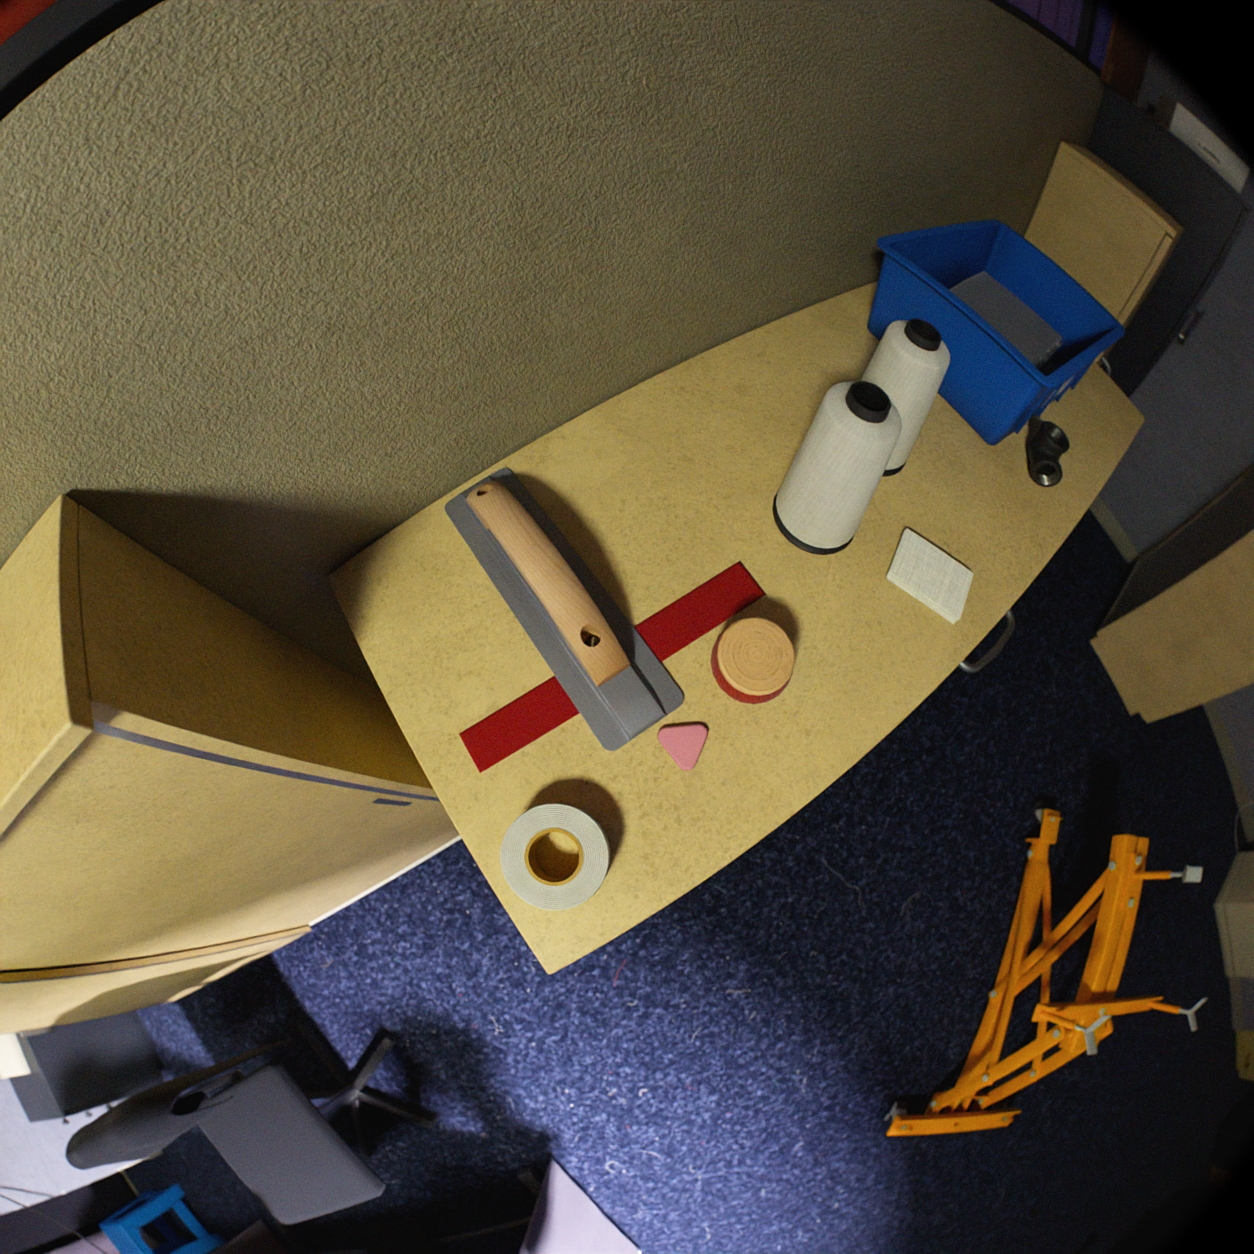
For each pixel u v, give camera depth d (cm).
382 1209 102.9
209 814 44.1
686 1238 89.8
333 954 132.6
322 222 25.1
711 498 50.9
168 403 29.2
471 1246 95.9
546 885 39.8
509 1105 113.2
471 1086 116.3
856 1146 92.1
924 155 36.9
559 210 33.0
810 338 55.9
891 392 39.2
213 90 13.1
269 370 32.6
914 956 108.7
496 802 45.5
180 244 20.5
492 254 34.3
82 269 17.2
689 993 117.4
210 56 10.9
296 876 80.0
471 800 45.8
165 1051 126.6
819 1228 82.5
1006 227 42.7
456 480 55.5
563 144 27.5
